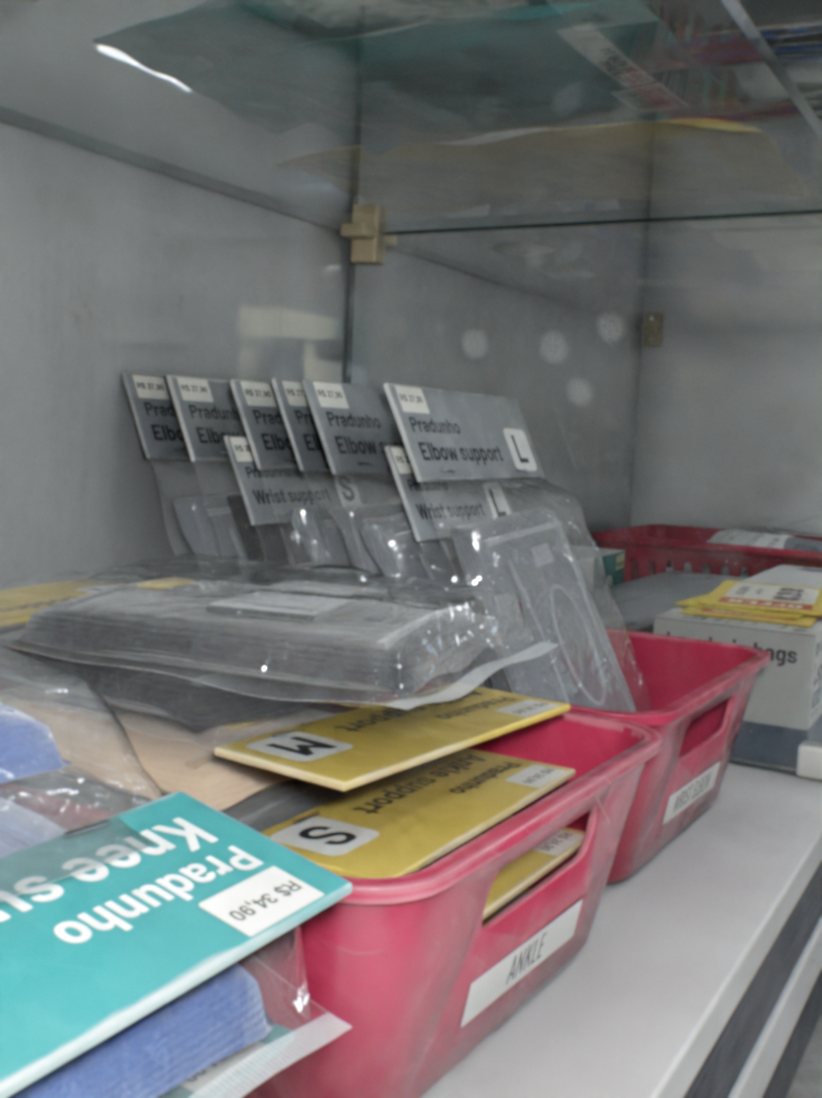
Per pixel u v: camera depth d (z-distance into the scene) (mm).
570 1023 345
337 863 282
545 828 316
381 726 336
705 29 1199
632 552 1079
